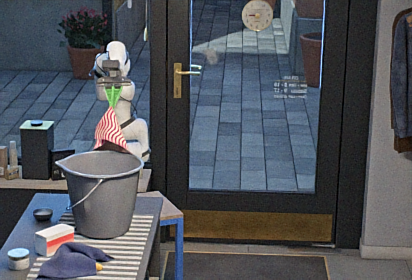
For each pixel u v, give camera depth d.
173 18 5.192
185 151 5.413
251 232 5.538
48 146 5.183
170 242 5.576
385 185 5.275
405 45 4.672
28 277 3.230
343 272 5.218
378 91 5.121
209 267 5.244
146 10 5.108
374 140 5.202
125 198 3.508
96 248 3.352
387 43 5.043
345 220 5.475
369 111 5.279
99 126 3.696
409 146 4.957
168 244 5.554
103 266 3.325
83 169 3.684
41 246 3.403
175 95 5.313
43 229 3.654
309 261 5.342
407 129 4.805
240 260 5.341
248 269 5.226
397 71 4.708
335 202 5.461
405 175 5.253
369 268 5.274
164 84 5.288
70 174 3.483
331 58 5.217
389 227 5.347
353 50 5.183
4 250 3.456
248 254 5.423
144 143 4.296
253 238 5.548
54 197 3.995
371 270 5.249
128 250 3.463
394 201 5.300
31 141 5.159
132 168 3.662
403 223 5.336
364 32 5.152
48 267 3.282
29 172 5.213
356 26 5.144
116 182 3.456
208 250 5.479
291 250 5.488
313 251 5.479
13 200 5.211
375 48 5.144
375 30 5.146
